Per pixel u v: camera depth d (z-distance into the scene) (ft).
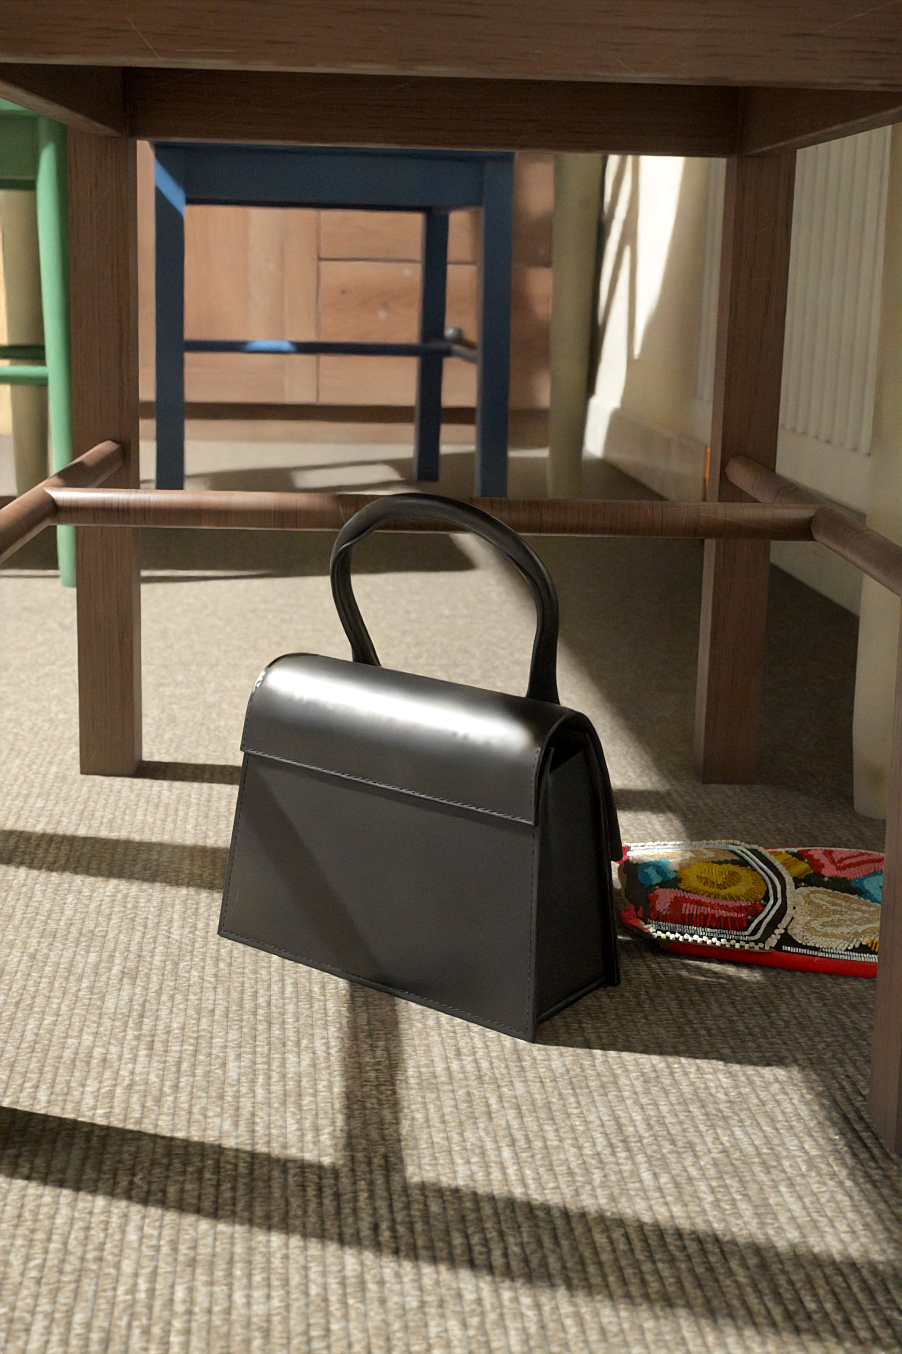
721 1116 2.107
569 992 2.390
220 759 3.534
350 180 6.334
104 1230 1.824
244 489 7.595
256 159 6.256
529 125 3.128
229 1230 1.831
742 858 2.901
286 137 3.117
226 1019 2.335
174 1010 2.358
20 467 6.615
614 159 9.124
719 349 3.297
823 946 2.578
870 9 1.857
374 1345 1.644
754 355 3.231
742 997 2.452
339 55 1.848
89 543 3.280
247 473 8.152
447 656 4.508
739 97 3.122
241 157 6.245
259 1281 1.742
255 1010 2.365
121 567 3.295
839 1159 2.012
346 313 9.281
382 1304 1.709
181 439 6.403
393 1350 1.638
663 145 3.145
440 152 6.302
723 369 3.256
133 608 3.325
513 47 1.853
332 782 2.458
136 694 3.400
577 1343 1.656
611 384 9.197
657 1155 2.010
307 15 1.837
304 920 2.510
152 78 3.084
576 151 3.145
